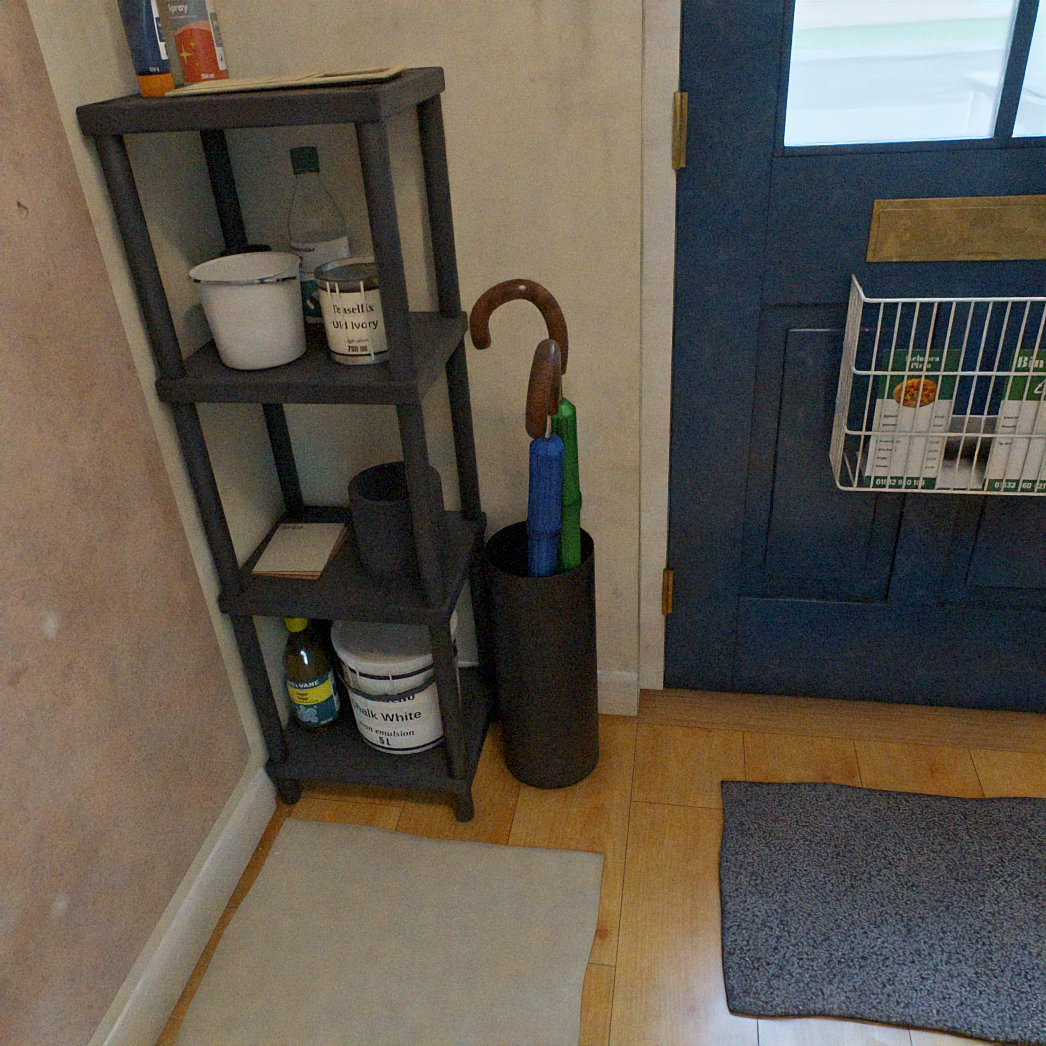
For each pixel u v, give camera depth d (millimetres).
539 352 984
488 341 1111
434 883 1396
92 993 1079
